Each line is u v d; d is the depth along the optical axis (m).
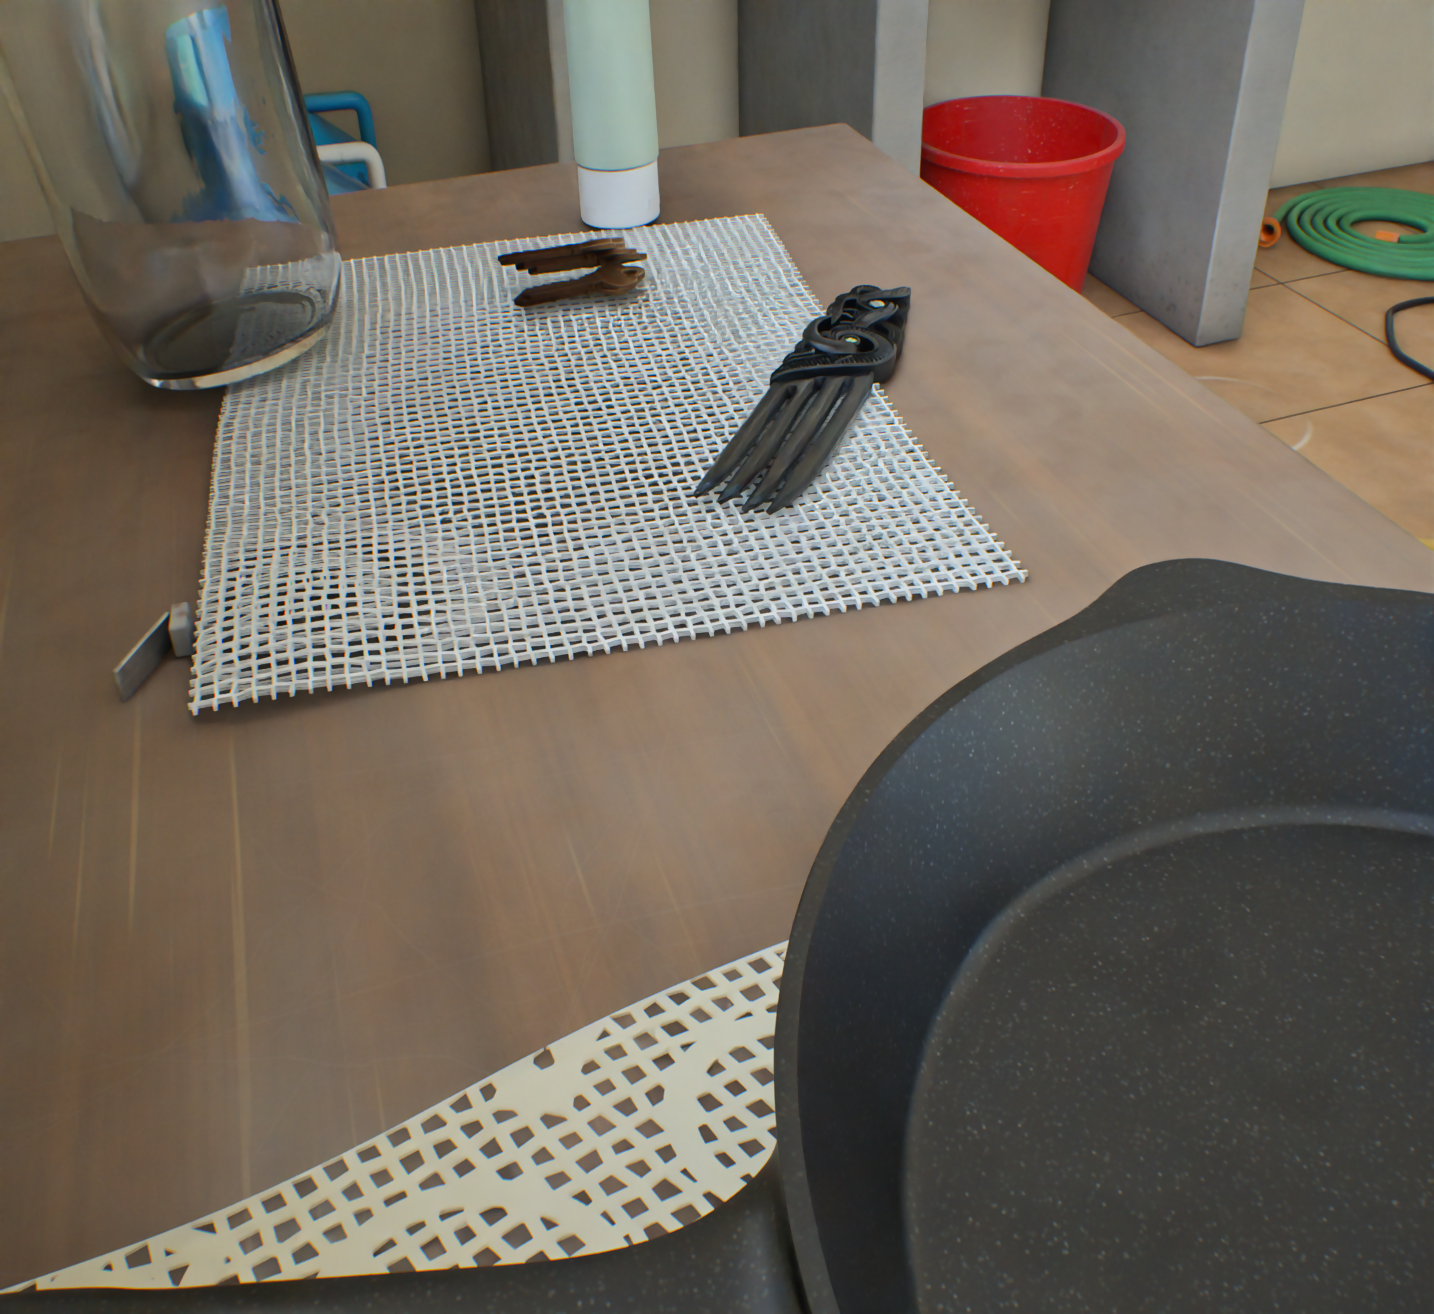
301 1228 0.232
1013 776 0.276
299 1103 0.253
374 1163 0.241
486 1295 0.179
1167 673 0.288
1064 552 0.395
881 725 0.335
